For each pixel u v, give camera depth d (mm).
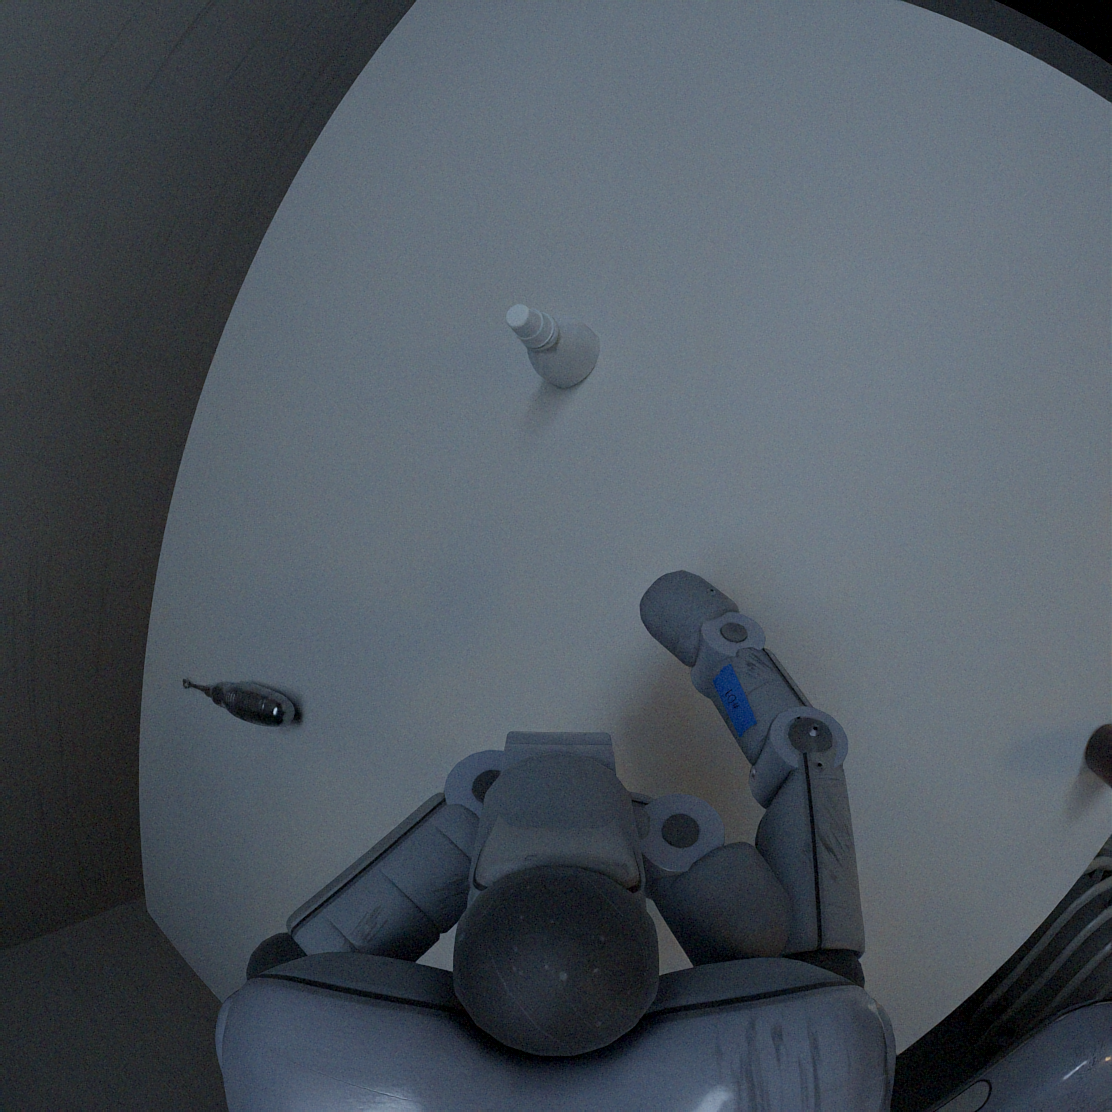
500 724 296
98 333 457
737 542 246
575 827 55
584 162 266
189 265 520
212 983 504
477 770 97
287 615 361
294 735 365
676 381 253
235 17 335
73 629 582
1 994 372
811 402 230
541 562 283
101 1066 415
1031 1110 93
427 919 76
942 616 209
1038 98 150
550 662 283
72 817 646
